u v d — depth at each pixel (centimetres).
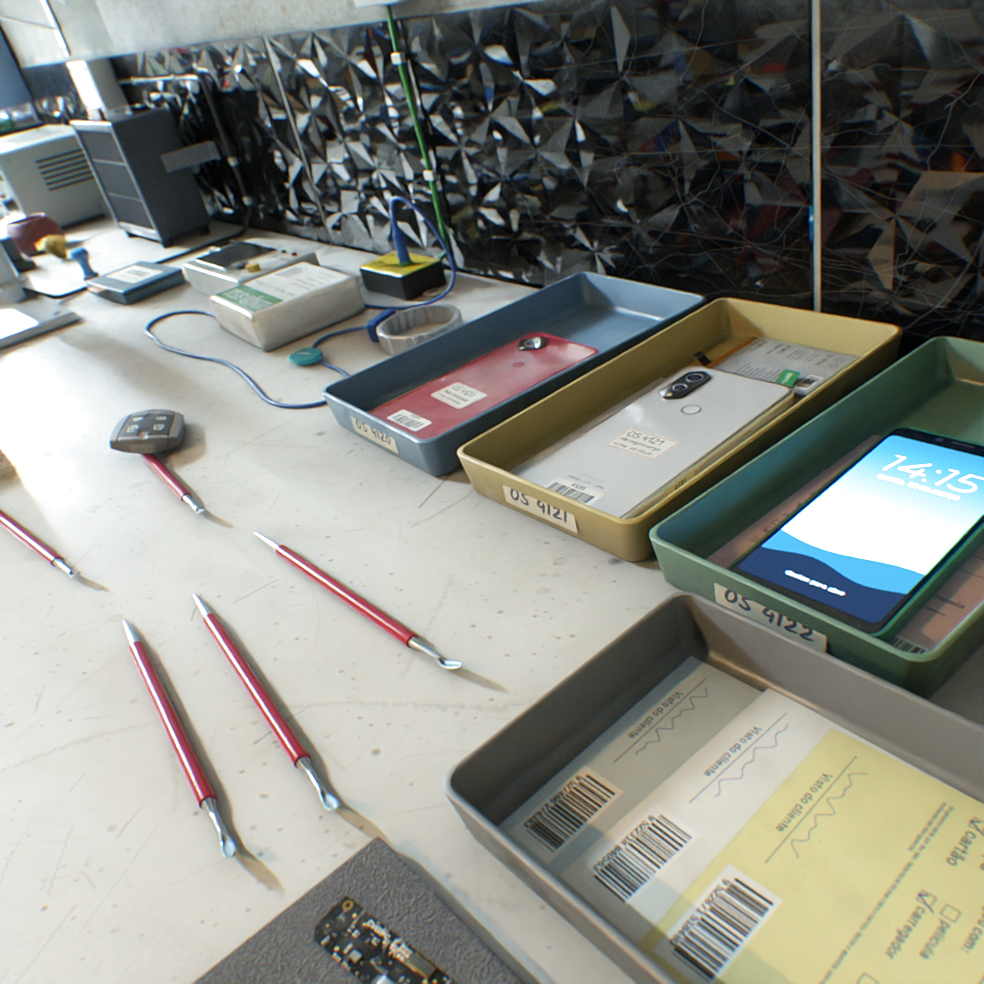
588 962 25.5
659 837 27.9
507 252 74.8
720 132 53.0
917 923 24.2
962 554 35.4
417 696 35.8
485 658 37.0
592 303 67.3
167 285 93.6
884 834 26.6
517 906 27.3
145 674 39.3
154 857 31.4
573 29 57.4
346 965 25.8
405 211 83.5
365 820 31.1
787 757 29.6
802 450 42.7
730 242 56.7
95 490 56.9
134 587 46.4
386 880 28.0
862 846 26.4
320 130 87.4
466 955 25.5
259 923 28.4
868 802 27.6
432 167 76.7
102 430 65.0
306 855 30.3
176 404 66.7
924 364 47.6
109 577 47.7
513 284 75.9
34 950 29.1
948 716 27.0
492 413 50.2
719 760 30.0
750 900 25.6
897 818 27.0
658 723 31.9
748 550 38.0
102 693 39.6
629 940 22.9
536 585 40.5
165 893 30.0
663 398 50.7
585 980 25.0
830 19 44.7
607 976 25.0
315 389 64.3
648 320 63.0
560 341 60.6
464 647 37.8
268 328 71.6
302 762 33.3
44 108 152.1
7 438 67.0
